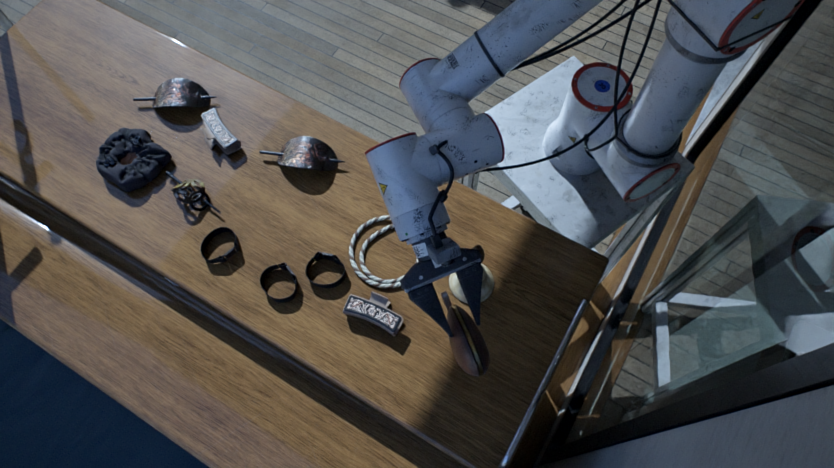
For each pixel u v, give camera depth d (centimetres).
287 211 114.3
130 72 129.4
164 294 113.9
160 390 106.2
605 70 113.2
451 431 96.7
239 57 240.7
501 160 86.2
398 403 98.7
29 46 133.0
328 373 101.0
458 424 97.2
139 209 115.0
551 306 105.4
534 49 84.3
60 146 121.5
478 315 84.5
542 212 124.2
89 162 119.8
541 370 100.6
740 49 75.3
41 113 125.1
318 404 104.7
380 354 102.3
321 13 250.0
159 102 122.3
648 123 94.8
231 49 242.5
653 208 142.8
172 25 248.6
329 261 109.7
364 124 225.7
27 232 120.0
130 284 114.9
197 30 247.2
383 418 103.5
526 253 109.7
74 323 111.8
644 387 182.7
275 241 111.7
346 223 113.0
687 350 187.3
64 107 125.7
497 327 103.9
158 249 111.4
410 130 224.2
